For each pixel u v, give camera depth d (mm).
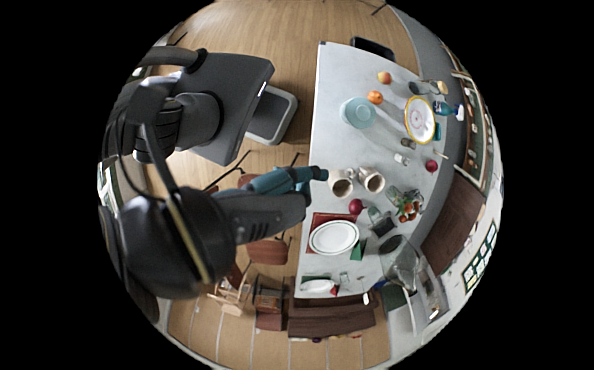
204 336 897
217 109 262
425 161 548
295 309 1594
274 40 803
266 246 1201
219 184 1441
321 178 155
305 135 1230
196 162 1327
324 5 467
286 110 916
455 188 1276
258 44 815
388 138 516
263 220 98
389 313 1645
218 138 309
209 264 55
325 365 723
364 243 777
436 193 1476
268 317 1687
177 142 202
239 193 94
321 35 770
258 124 957
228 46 780
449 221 1334
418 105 417
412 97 381
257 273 2190
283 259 1283
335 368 577
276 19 641
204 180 1421
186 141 220
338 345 1220
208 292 1985
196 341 607
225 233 68
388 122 486
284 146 1274
